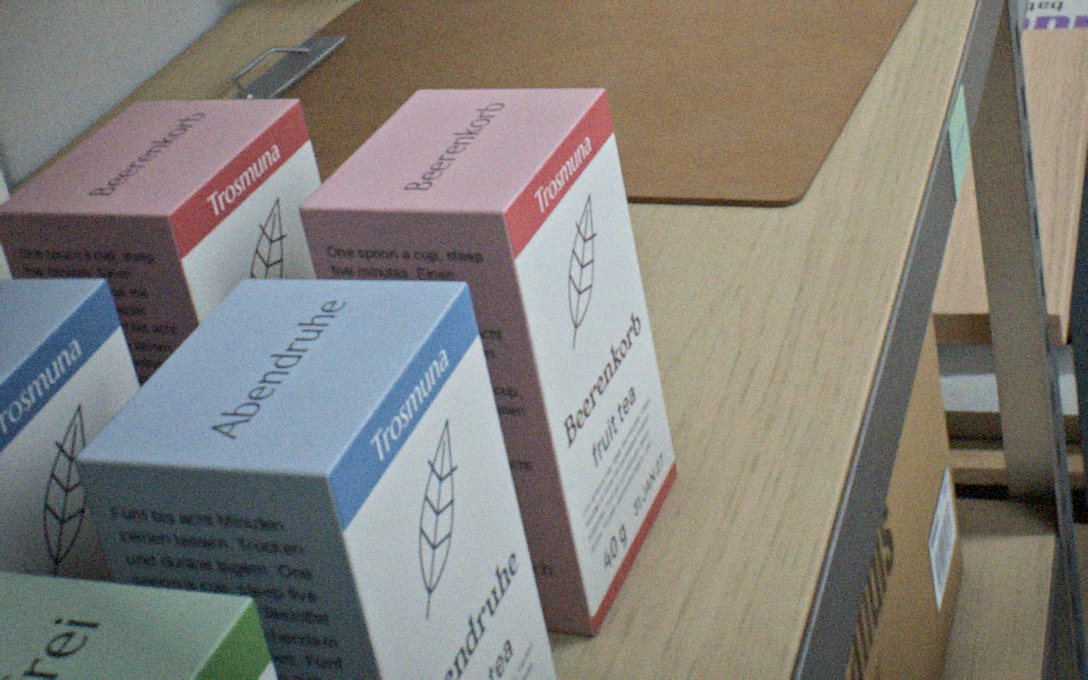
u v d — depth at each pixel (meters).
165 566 0.378
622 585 0.513
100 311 0.450
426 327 0.400
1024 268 1.078
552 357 0.472
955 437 1.836
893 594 0.890
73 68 0.942
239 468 0.361
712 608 0.497
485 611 0.418
